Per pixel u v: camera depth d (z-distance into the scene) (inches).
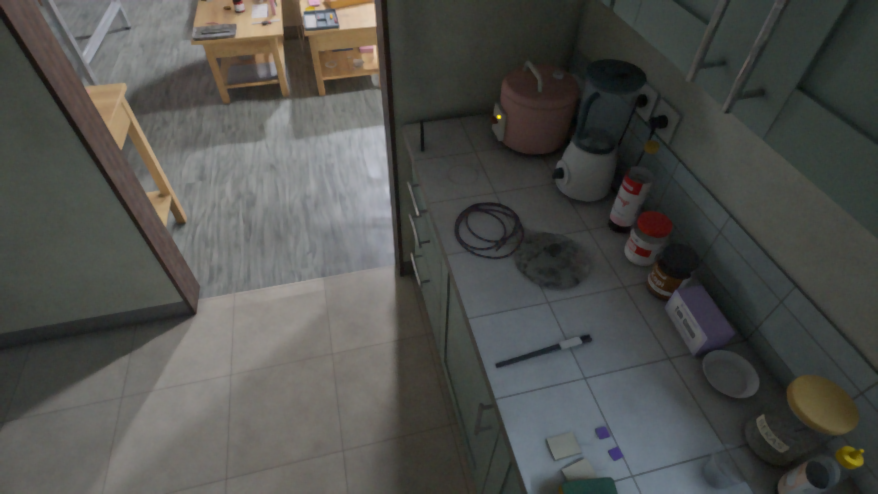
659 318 44.41
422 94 63.34
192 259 91.75
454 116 67.05
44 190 60.30
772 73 21.81
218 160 111.79
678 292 42.75
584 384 39.93
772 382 40.32
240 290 87.05
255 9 125.39
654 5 28.56
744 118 23.69
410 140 62.16
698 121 44.39
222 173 108.71
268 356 78.31
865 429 33.67
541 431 37.27
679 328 43.22
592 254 49.53
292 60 143.86
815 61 20.08
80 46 147.53
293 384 75.14
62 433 69.64
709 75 25.37
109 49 146.57
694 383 40.14
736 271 42.61
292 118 123.64
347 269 90.67
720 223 43.48
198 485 65.25
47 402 72.67
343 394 74.16
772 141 22.40
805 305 36.55
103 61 141.64
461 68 61.99
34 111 53.27
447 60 60.71
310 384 75.18
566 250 48.76
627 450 36.41
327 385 75.11
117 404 72.61
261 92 131.71
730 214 42.43
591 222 52.64
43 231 64.52
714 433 37.38
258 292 86.82
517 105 55.57
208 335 80.75
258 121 122.51
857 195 19.12
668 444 36.76
